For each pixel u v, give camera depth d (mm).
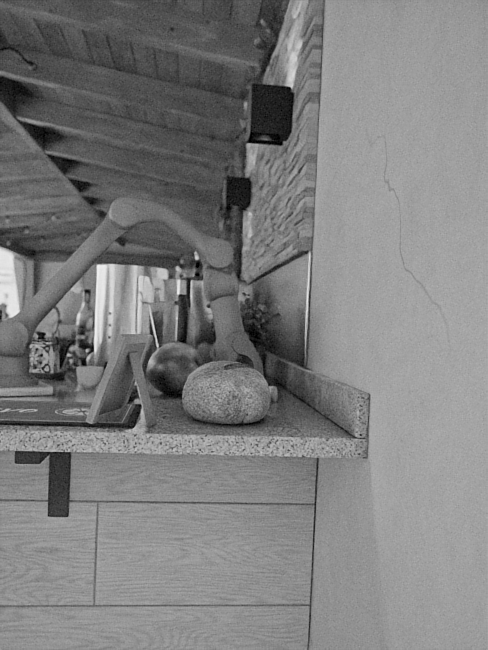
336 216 1091
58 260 10640
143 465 1116
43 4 2403
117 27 2434
